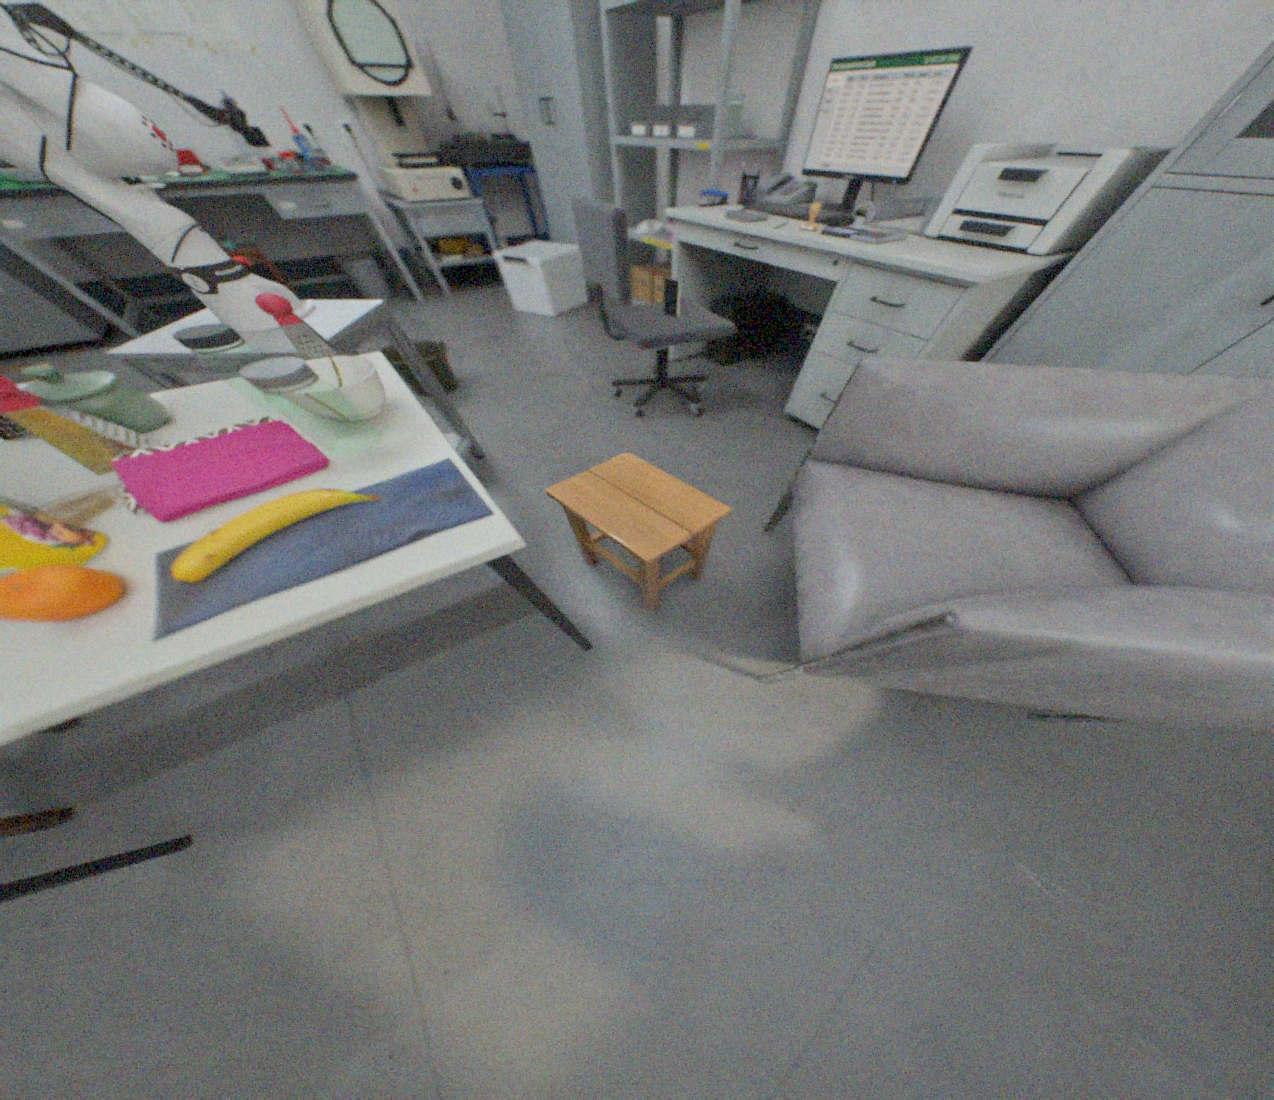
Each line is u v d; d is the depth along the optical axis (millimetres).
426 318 2599
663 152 2093
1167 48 892
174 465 401
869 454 785
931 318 1043
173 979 613
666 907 667
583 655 978
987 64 1100
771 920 656
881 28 1216
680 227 1526
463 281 3174
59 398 412
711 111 1535
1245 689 342
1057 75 1024
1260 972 615
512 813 757
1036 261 955
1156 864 704
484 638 1010
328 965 622
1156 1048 565
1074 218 900
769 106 1579
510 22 1868
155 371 805
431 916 660
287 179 2029
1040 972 616
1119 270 888
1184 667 313
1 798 776
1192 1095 538
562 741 844
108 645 288
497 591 1110
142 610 308
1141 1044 568
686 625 1035
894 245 1075
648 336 1326
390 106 2141
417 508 384
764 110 1602
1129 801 768
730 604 1079
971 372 635
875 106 1193
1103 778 795
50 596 277
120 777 800
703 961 624
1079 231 960
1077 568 610
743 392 1899
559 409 1794
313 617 309
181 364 789
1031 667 378
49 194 1741
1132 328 924
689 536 717
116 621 301
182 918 659
